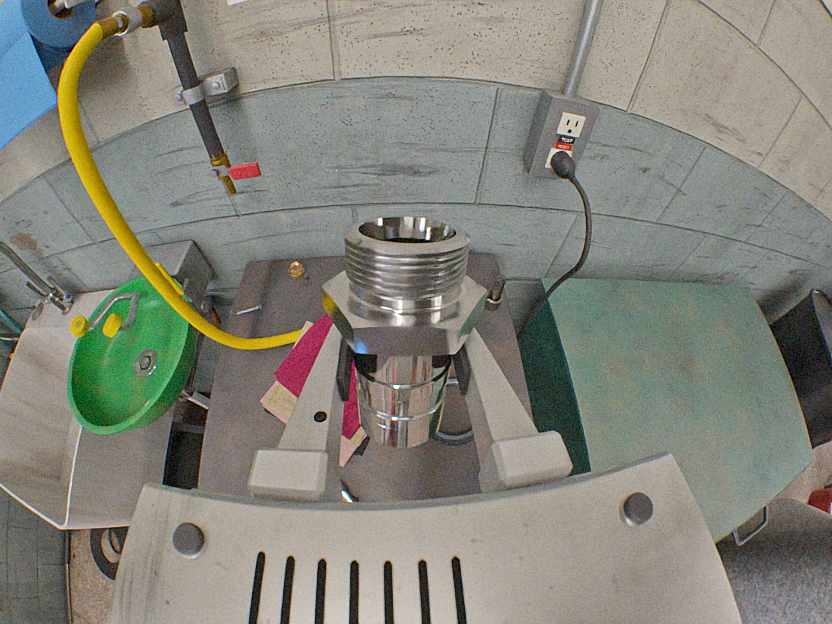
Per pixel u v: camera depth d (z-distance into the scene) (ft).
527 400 1.408
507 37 0.828
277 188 1.399
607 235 1.758
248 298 1.683
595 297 1.721
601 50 0.809
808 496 2.651
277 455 0.203
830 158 0.724
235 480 1.158
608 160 1.280
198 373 3.545
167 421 2.315
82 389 1.118
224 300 2.190
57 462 1.769
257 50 0.808
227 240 1.661
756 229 1.539
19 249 1.245
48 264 1.485
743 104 0.784
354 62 0.916
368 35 0.826
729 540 2.261
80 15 0.312
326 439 0.226
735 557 1.622
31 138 0.678
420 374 0.306
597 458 1.221
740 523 0.910
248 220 1.553
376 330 0.247
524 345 2.180
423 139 1.237
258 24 0.719
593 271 2.089
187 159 1.153
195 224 1.514
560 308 1.668
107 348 1.378
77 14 0.298
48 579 1.625
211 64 0.805
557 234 1.765
